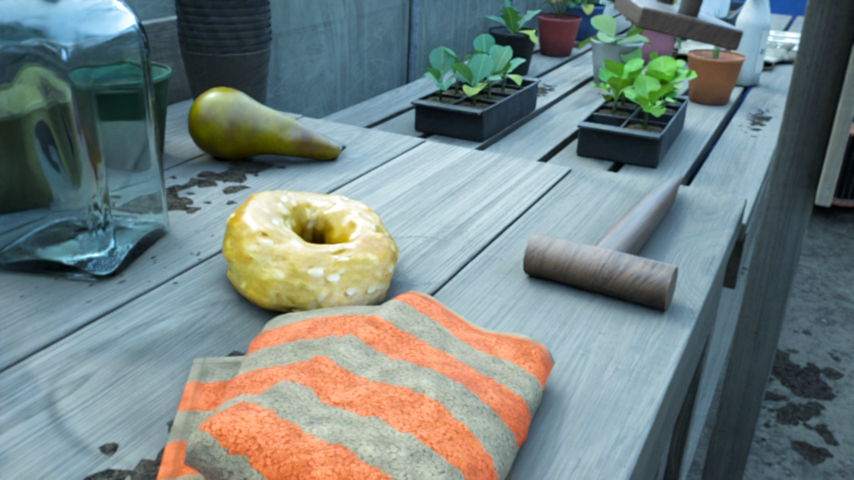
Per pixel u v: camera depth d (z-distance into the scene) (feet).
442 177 2.197
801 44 2.068
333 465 0.904
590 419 1.214
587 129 3.192
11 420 1.167
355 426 0.977
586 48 5.480
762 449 5.228
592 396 1.269
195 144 2.217
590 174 2.258
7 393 1.227
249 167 2.216
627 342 1.424
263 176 2.162
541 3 7.523
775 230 2.274
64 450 1.110
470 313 1.504
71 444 1.122
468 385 1.102
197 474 1.039
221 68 2.433
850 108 1.966
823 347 6.441
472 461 0.976
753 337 2.421
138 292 1.541
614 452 1.144
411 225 1.883
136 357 1.332
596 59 4.396
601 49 4.334
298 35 4.260
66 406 1.202
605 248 1.585
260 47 2.470
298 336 1.262
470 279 1.634
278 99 4.229
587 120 3.285
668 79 3.326
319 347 1.221
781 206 2.242
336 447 0.932
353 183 2.133
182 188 2.056
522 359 1.227
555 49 5.117
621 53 4.299
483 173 2.238
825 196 2.069
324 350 1.131
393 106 3.892
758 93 4.402
